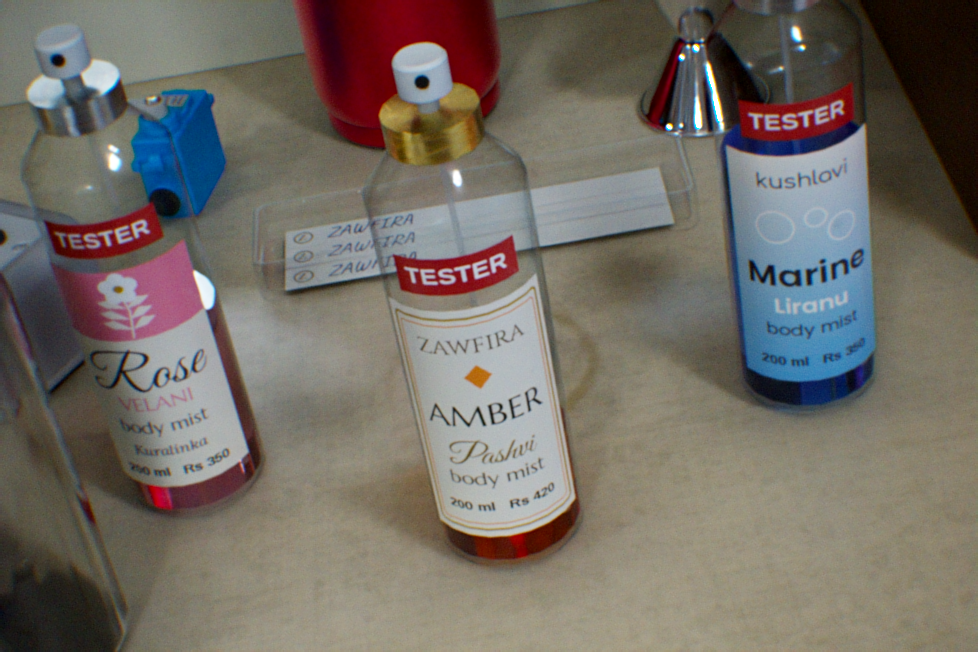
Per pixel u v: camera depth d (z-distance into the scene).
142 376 0.624
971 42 0.678
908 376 0.665
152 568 0.647
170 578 0.642
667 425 0.664
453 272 0.548
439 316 0.558
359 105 0.820
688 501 0.633
